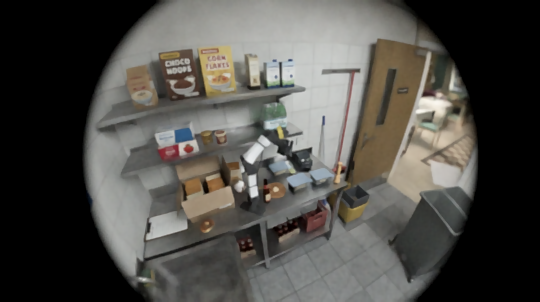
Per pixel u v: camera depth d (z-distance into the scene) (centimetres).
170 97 98.9
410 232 155.2
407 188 268.7
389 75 192.5
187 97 102.8
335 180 151.7
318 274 167.6
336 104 179.1
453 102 518.4
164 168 133.9
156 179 135.0
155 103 91.7
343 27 140.4
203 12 96.4
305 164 169.7
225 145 120.9
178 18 92.1
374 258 177.7
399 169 312.9
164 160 105.9
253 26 113.1
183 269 104.1
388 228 208.8
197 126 130.2
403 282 151.3
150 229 112.6
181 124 110.6
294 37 128.5
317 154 203.6
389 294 143.8
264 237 140.6
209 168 134.4
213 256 110.2
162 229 113.2
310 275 167.1
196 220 119.2
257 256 164.6
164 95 109.2
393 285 150.7
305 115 168.9
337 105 180.3
